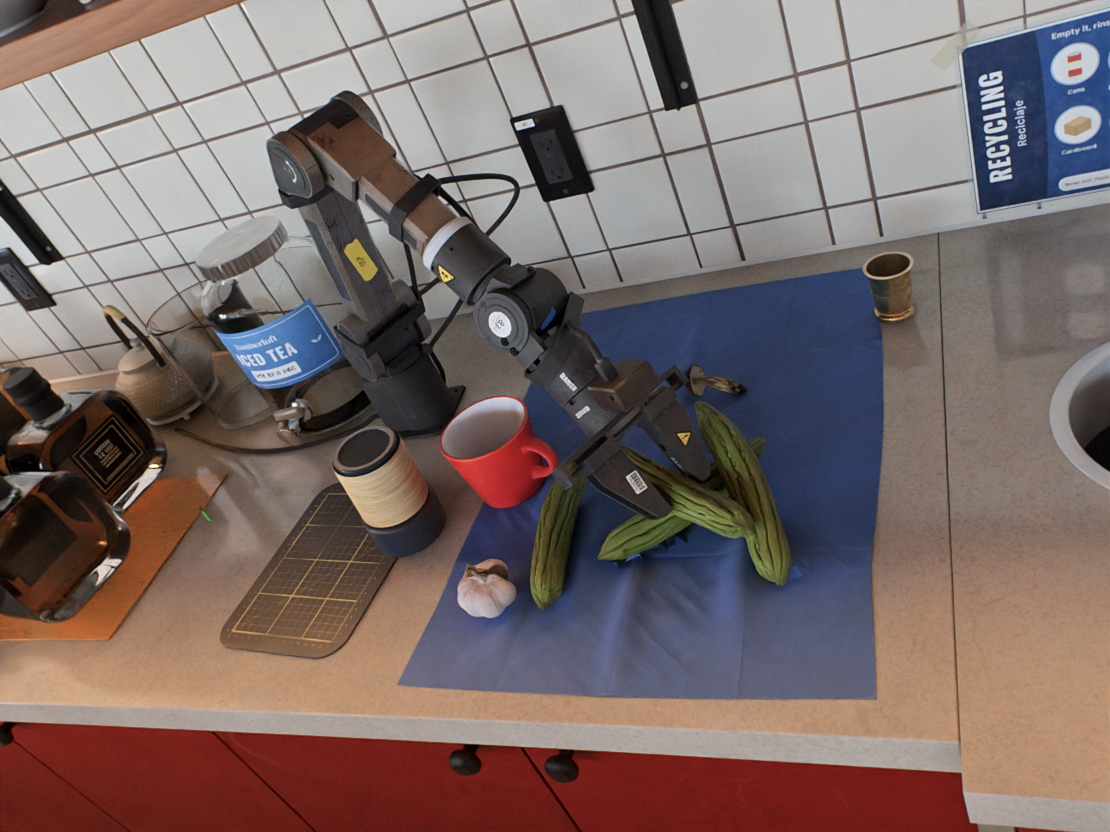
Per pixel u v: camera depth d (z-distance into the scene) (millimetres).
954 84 990
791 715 701
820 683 712
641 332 1163
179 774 1147
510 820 987
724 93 1059
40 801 1362
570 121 1129
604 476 819
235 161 1299
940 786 731
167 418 1424
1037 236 1026
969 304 981
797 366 1005
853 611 749
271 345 1157
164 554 1168
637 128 1113
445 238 828
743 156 1102
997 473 803
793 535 830
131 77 1250
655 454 972
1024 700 648
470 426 1023
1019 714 642
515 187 1001
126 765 1172
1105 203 1027
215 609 1052
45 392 1205
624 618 819
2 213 1454
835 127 1051
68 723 1054
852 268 1106
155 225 1418
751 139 1085
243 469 1261
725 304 1143
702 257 1208
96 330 1619
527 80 1108
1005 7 929
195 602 1075
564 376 819
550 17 1051
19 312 1640
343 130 858
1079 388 852
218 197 1350
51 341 1674
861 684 699
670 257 1221
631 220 1199
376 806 1056
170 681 986
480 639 871
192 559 1143
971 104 996
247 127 1258
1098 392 876
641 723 742
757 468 839
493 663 843
